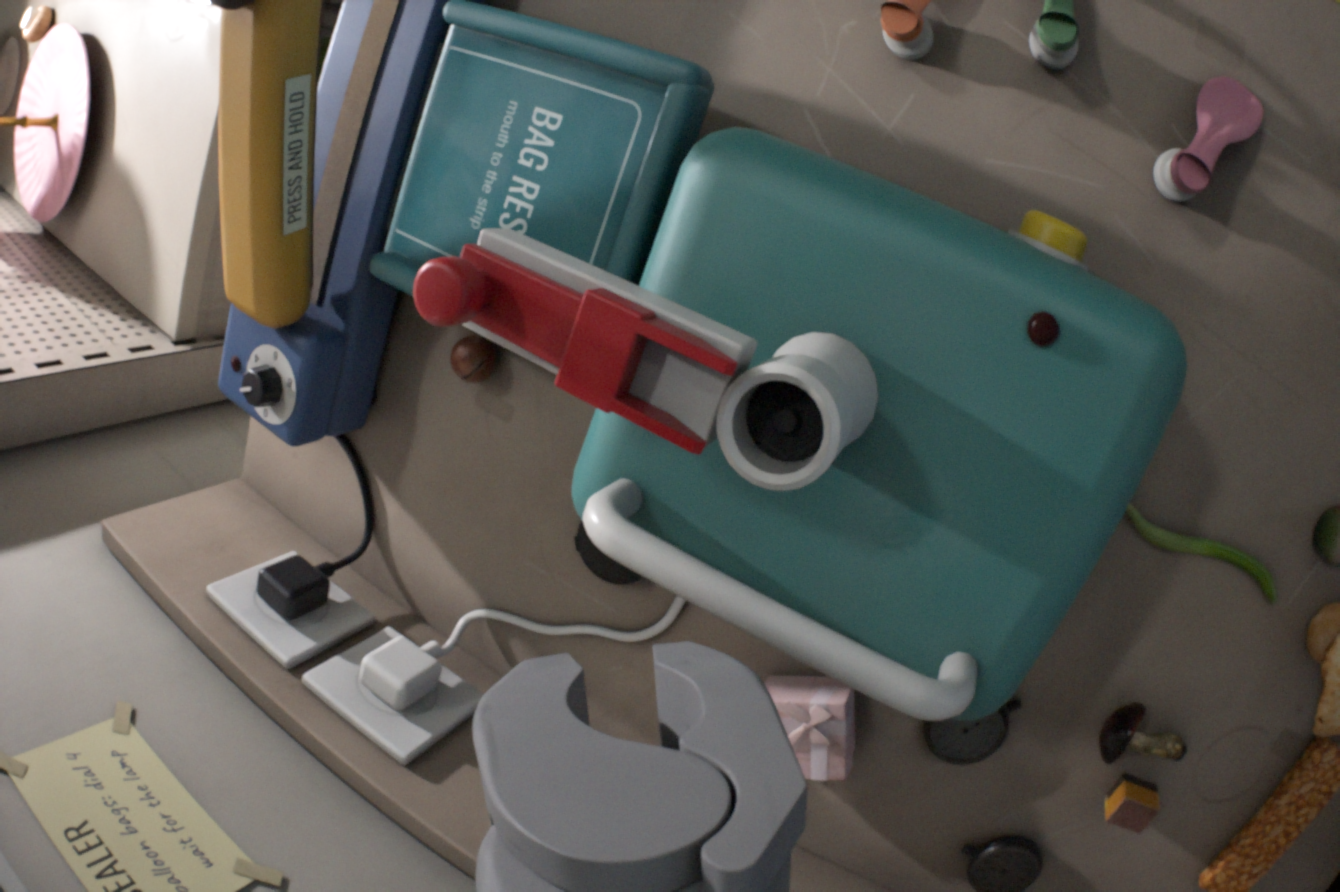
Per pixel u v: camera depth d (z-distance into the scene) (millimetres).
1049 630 239
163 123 654
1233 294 287
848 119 367
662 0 401
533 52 387
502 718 182
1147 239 306
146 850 294
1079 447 224
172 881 285
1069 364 223
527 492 478
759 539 279
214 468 642
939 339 242
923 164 353
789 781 142
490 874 135
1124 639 326
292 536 566
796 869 402
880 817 397
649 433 294
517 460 479
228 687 430
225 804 348
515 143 398
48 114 753
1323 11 236
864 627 264
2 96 841
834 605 268
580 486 315
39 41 792
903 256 245
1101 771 333
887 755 392
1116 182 310
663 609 446
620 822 135
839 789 407
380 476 533
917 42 331
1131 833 322
